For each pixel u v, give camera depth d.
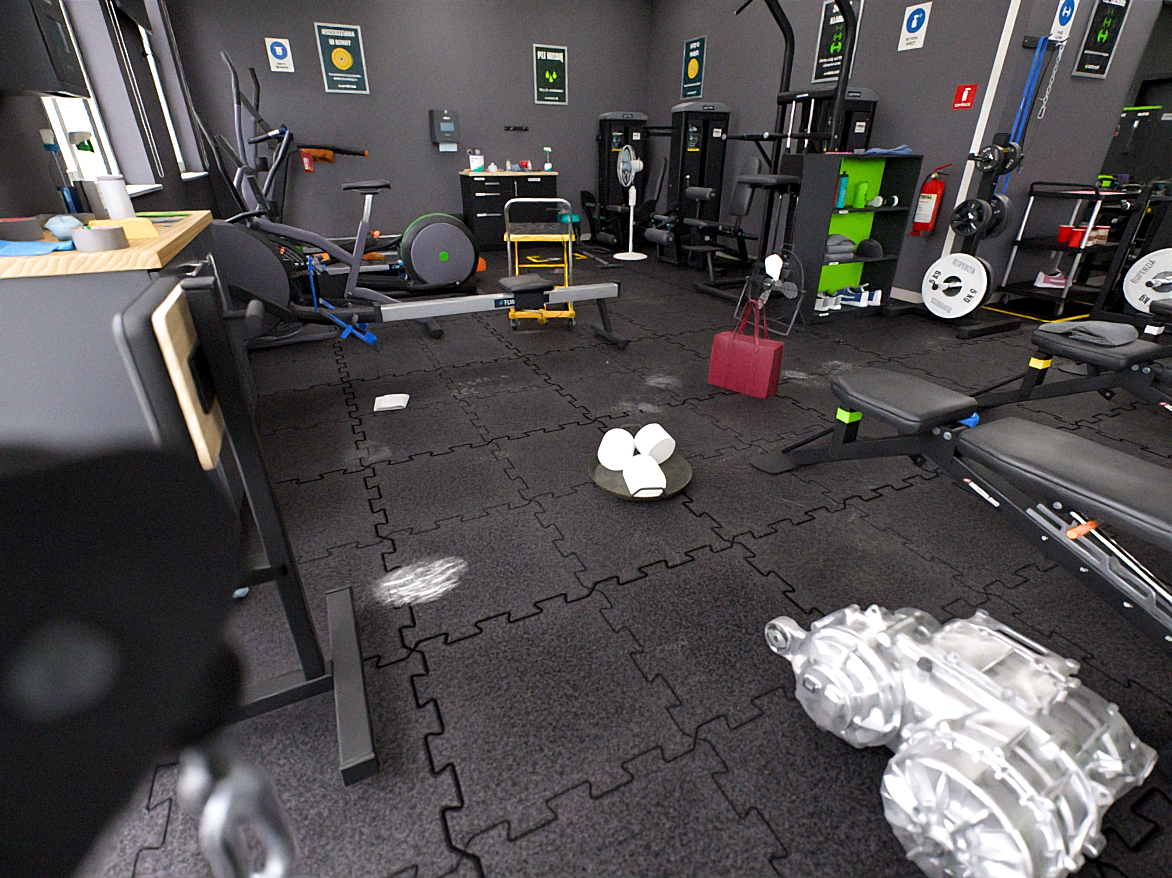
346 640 1.307
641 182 7.658
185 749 0.188
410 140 6.537
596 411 2.685
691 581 1.621
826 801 1.072
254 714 1.176
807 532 1.835
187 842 1.002
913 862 0.980
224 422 0.929
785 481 2.120
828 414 2.669
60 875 0.132
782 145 5.640
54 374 1.340
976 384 3.030
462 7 6.242
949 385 3.015
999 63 3.830
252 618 1.483
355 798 1.072
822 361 3.353
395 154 6.528
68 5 3.054
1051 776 0.866
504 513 1.921
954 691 1.013
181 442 0.798
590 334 3.824
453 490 2.050
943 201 4.335
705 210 6.299
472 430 2.493
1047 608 1.533
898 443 1.782
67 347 1.331
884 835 1.019
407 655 1.377
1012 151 3.632
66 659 0.125
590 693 1.283
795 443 2.228
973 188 4.126
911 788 0.887
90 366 1.365
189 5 5.295
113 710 0.146
